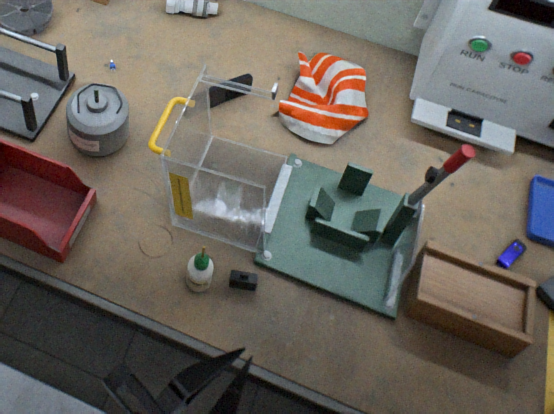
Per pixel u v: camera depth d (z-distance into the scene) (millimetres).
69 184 1073
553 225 1084
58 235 1037
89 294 987
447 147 1172
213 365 627
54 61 1255
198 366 623
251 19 1342
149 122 1179
